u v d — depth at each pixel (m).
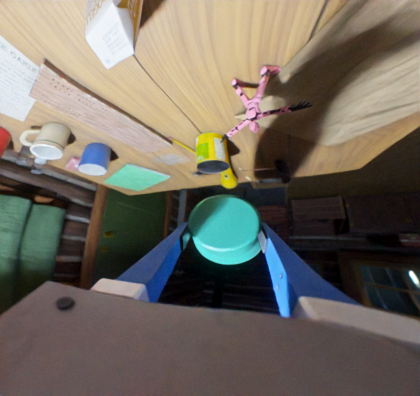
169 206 2.388
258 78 0.259
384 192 1.904
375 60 0.244
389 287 1.966
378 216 1.872
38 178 1.219
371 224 1.880
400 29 0.223
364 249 2.113
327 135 0.358
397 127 0.344
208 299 3.172
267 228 0.127
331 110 0.302
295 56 0.233
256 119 0.230
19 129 0.455
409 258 1.928
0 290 0.835
